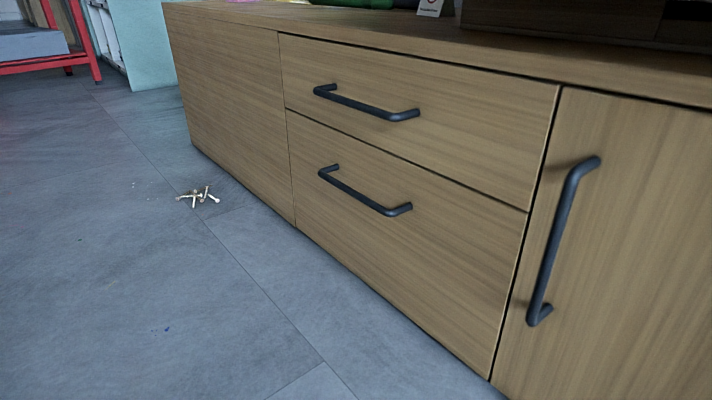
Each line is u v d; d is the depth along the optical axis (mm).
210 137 1083
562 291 381
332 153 625
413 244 537
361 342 572
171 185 1006
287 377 522
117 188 992
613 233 327
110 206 914
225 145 1008
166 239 798
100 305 637
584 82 309
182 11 949
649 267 314
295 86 650
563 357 404
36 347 565
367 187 580
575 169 301
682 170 277
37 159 1151
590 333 372
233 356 551
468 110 401
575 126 324
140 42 1780
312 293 661
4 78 2083
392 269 595
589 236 344
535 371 439
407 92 459
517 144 370
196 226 840
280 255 752
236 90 844
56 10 3015
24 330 592
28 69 1720
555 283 385
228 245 780
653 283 315
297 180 751
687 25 330
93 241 792
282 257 746
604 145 312
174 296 655
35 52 1767
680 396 326
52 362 543
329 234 718
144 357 550
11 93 1812
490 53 363
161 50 1845
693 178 274
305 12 730
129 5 1703
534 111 347
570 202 308
